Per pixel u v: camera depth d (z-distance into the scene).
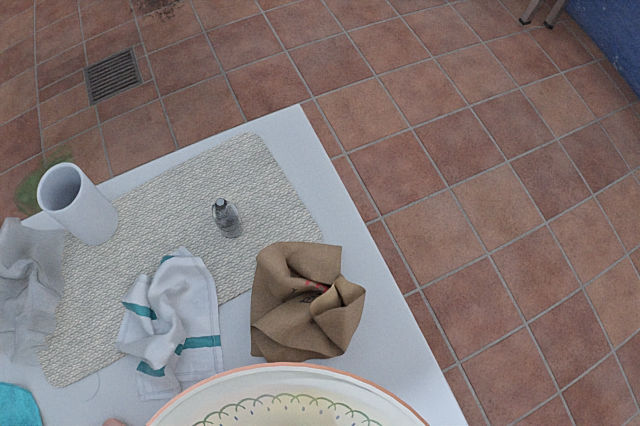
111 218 0.603
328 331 0.530
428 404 0.533
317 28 1.714
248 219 0.627
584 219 1.394
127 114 1.572
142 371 0.539
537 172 1.463
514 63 1.651
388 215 1.411
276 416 0.484
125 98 1.601
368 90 1.592
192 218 0.629
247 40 1.694
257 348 0.558
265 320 0.534
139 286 0.571
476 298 1.303
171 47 1.693
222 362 0.556
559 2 1.595
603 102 1.587
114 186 0.654
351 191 1.441
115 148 1.517
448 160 1.481
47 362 0.547
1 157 1.520
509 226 1.389
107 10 1.805
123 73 1.650
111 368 0.552
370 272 0.601
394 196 1.433
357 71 1.626
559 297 1.295
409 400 0.536
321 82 1.608
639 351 1.208
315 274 0.549
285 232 0.619
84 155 1.510
